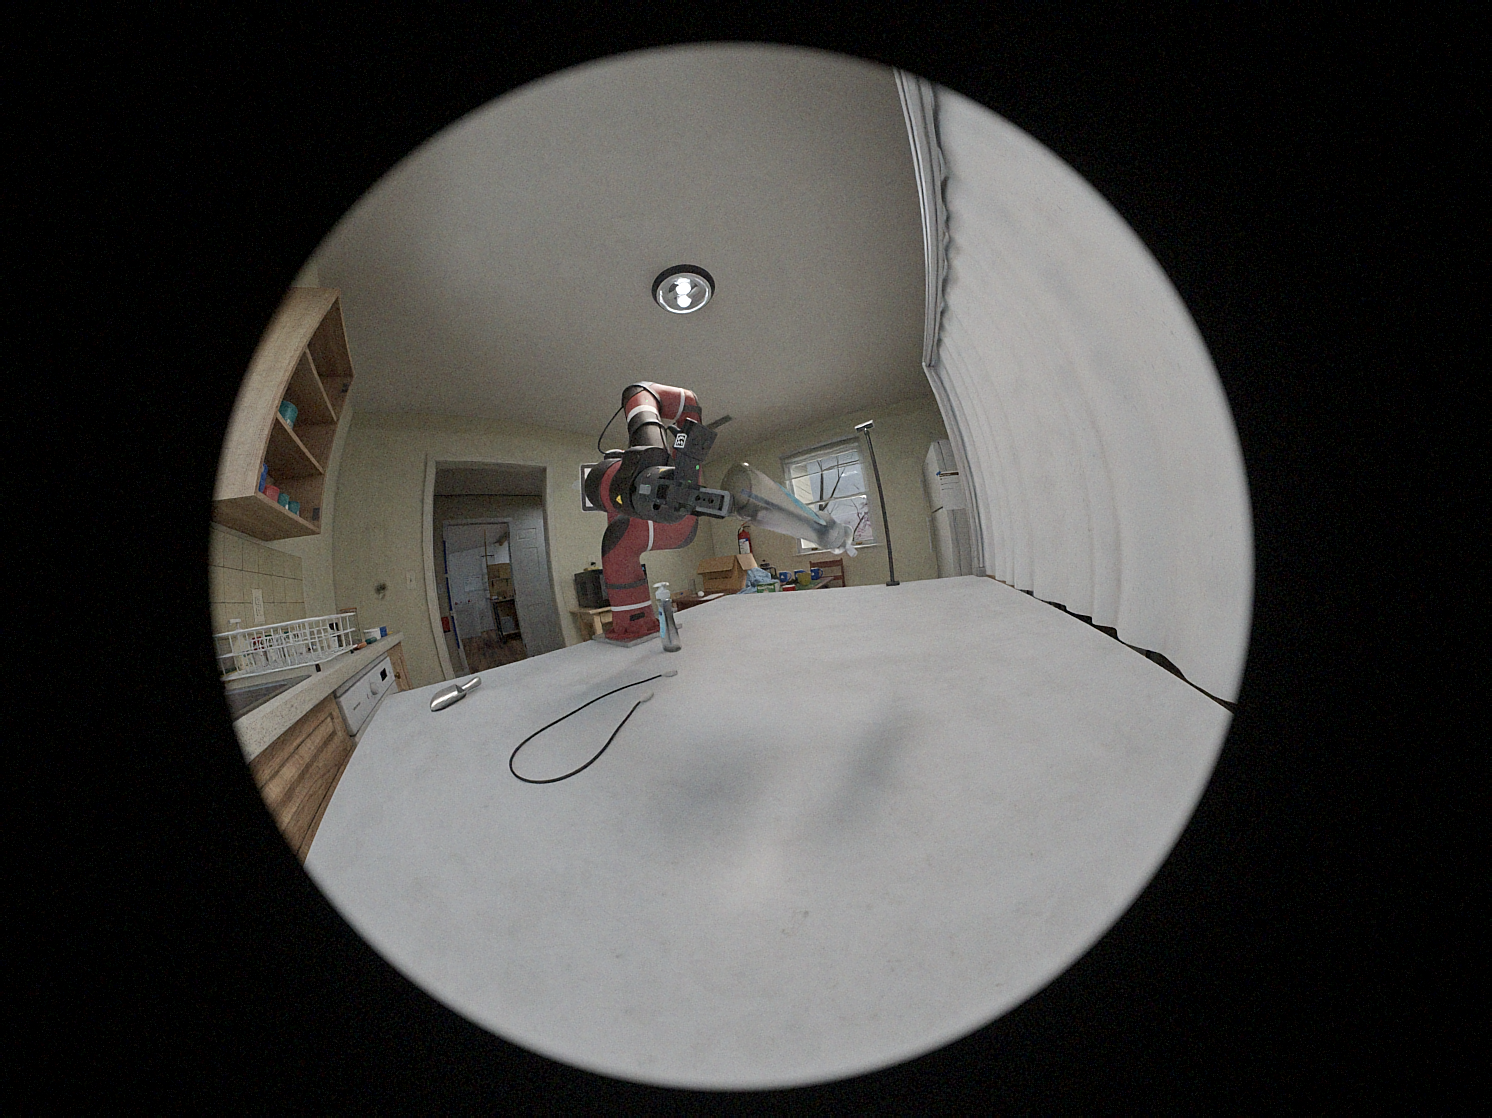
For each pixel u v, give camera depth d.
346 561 0.477
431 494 1.037
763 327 1.236
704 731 0.284
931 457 1.596
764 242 0.618
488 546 5.881
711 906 0.073
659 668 0.512
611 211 0.345
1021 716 0.141
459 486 2.123
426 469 0.977
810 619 0.729
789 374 1.765
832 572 2.802
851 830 0.118
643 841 0.126
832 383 1.891
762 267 0.774
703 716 0.319
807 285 0.885
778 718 0.292
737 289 0.921
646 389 0.611
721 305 1.031
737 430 2.721
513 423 1.546
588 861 0.098
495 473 2.236
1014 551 0.507
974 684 0.231
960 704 0.210
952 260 0.230
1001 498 0.557
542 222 0.270
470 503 2.473
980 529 0.788
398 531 0.833
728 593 2.118
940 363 0.713
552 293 0.657
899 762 0.169
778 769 0.204
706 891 0.085
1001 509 0.566
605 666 0.542
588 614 1.845
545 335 0.904
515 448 1.587
